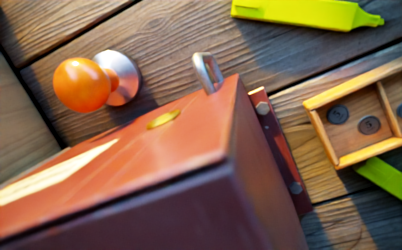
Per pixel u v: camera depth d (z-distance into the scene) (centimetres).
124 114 29.2
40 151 28.6
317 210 29.5
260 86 26.2
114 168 8.7
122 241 6.8
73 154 20.1
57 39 27.6
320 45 24.3
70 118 30.3
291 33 24.3
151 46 26.5
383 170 25.8
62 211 6.8
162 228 6.5
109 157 11.3
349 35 23.7
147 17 25.7
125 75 26.1
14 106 27.7
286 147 27.3
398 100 24.2
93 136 30.6
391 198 27.8
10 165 24.9
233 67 26.0
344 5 22.1
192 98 20.5
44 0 26.5
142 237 6.7
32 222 7.1
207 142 6.7
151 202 6.3
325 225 29.9
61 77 20.4
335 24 22.6
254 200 6.8
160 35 26.0
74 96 20.6
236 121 9.7
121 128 23.4
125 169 8.1
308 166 28.0
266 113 26.0
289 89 26.0
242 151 8.1
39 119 30.1
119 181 6.9
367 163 25.6
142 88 28.0
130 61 26.3
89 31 27.1
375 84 23.4
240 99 15.3
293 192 28.2
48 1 26.5
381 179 26.1
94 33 26.9
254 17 23.3
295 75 25.4
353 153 25.7
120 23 26.2
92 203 6.5
